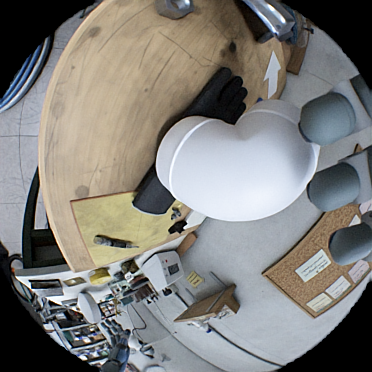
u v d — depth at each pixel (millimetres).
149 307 964
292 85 268
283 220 336
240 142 79
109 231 176
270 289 330
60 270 156
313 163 72
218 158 84
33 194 246
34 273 90
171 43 71
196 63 101
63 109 56
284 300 278
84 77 52
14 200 356
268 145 72
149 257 439
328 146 227
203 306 411
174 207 271
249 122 88
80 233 134
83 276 220
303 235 286
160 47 70
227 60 117
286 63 226
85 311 207
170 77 100
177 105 129
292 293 259
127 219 190
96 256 186
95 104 74
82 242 145
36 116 327
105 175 123
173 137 110
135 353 395
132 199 173
